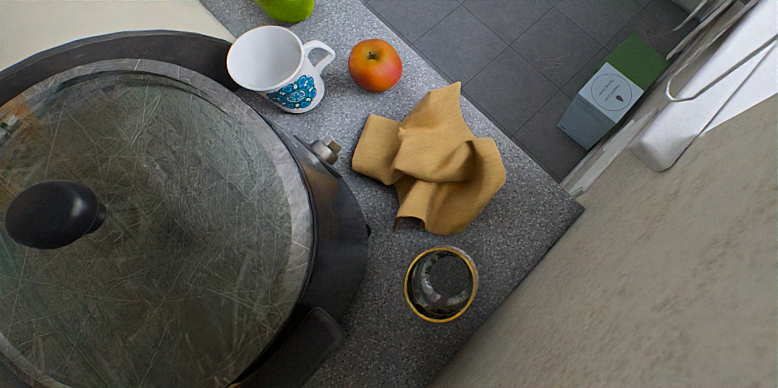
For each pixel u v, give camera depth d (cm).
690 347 10.6
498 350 27.9
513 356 23.7
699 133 29.4
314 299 28.3
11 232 20.3
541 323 24.3
